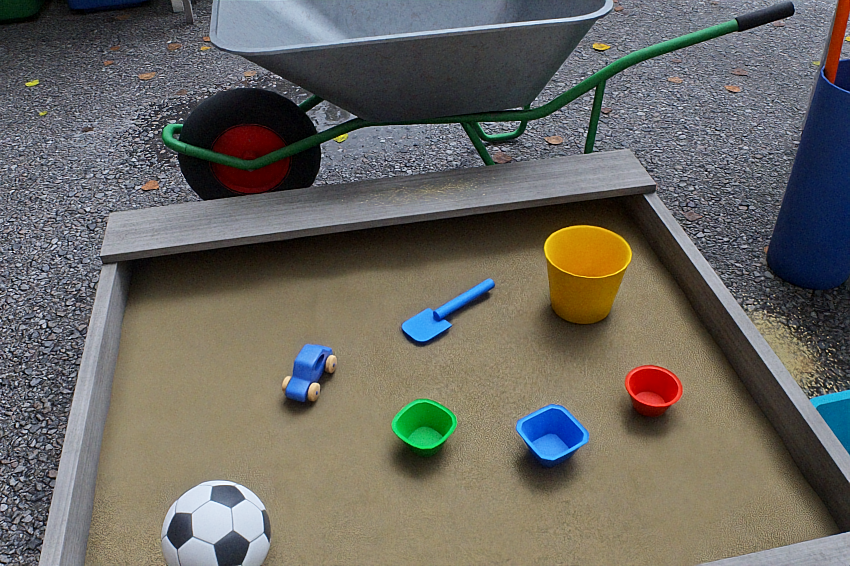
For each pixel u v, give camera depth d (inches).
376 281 64.97
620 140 94.94
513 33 64.29
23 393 65.22
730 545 45.19
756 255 76.62
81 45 124.98
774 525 45.93
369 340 59.68
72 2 133.94
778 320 69.25
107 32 128.92
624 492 48.30
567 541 45.77
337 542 46.33
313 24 81.33
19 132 102.18
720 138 94.70
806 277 71.60
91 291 75.58
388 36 62.14
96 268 78.42
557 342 58.81
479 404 54.28
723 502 47.40
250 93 75.00
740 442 51.06
